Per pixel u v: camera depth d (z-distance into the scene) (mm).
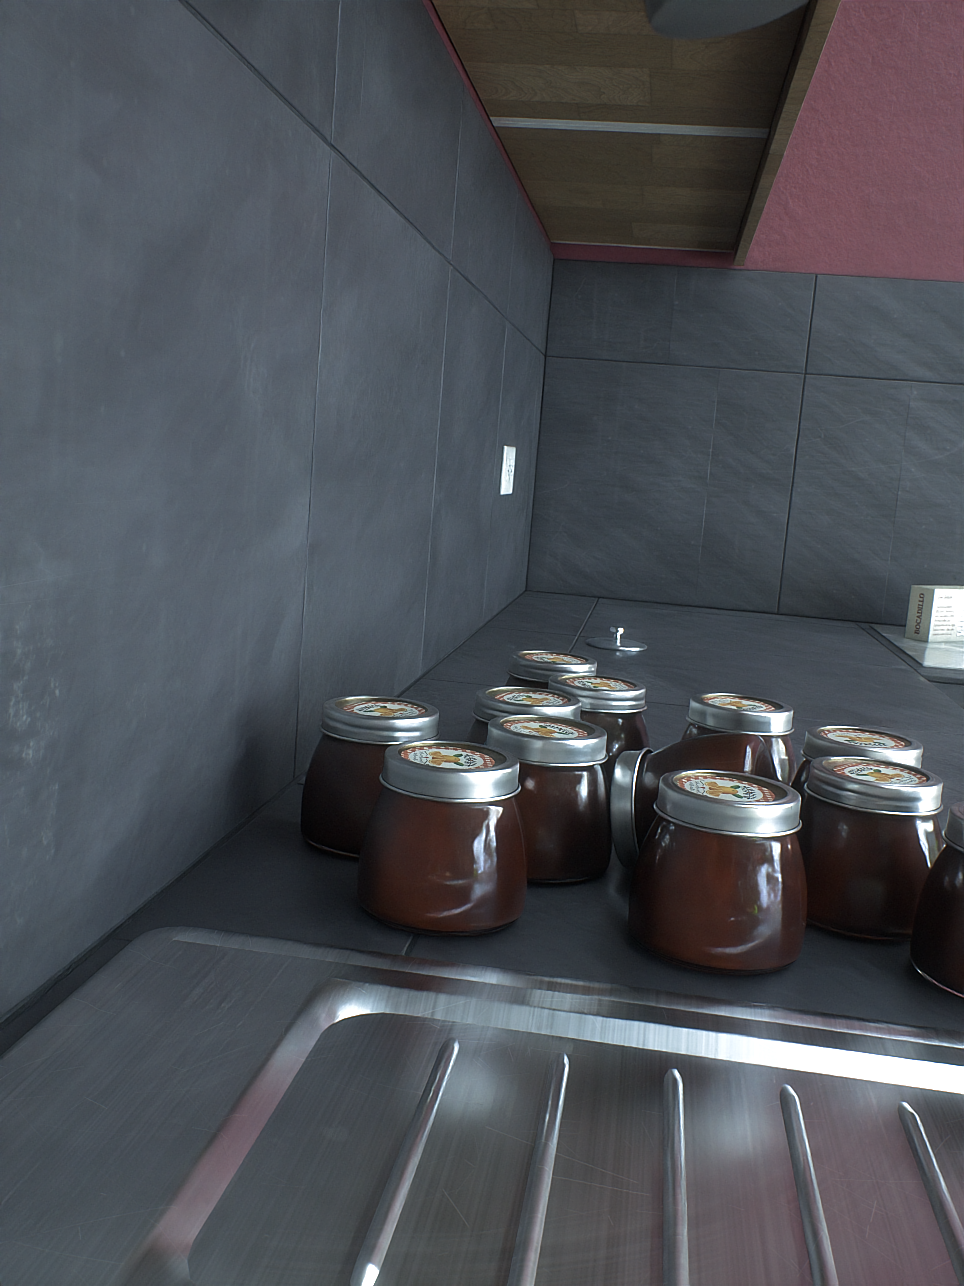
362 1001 534
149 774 608
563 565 2278
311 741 903
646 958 604
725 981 584
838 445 2179
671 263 2188
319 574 879
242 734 744
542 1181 411
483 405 1562
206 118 597
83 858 544
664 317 2194
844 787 652
